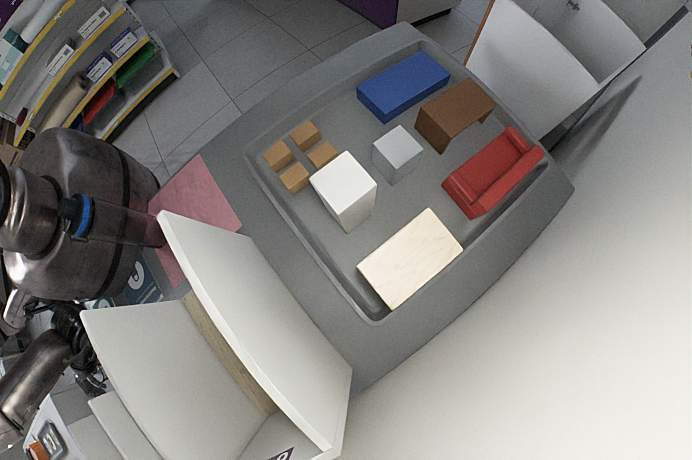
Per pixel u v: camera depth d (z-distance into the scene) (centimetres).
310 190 48.7
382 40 54.4
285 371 24.3
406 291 26.1
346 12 149.6
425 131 47.4
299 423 20.0
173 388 28.8
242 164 50.2
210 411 31.7
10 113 60.0
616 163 37.9
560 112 67.5
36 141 24.6
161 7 166.9
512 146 45.0
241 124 51.7
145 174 51.0
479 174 44.3
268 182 48.4
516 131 43.3
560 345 19.3
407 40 54.3
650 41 109.6
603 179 38.9
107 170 36.9
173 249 22.6
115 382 20.4
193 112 140.1
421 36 54.5
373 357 44.4
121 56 102.6
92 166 33.0
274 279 43.2
